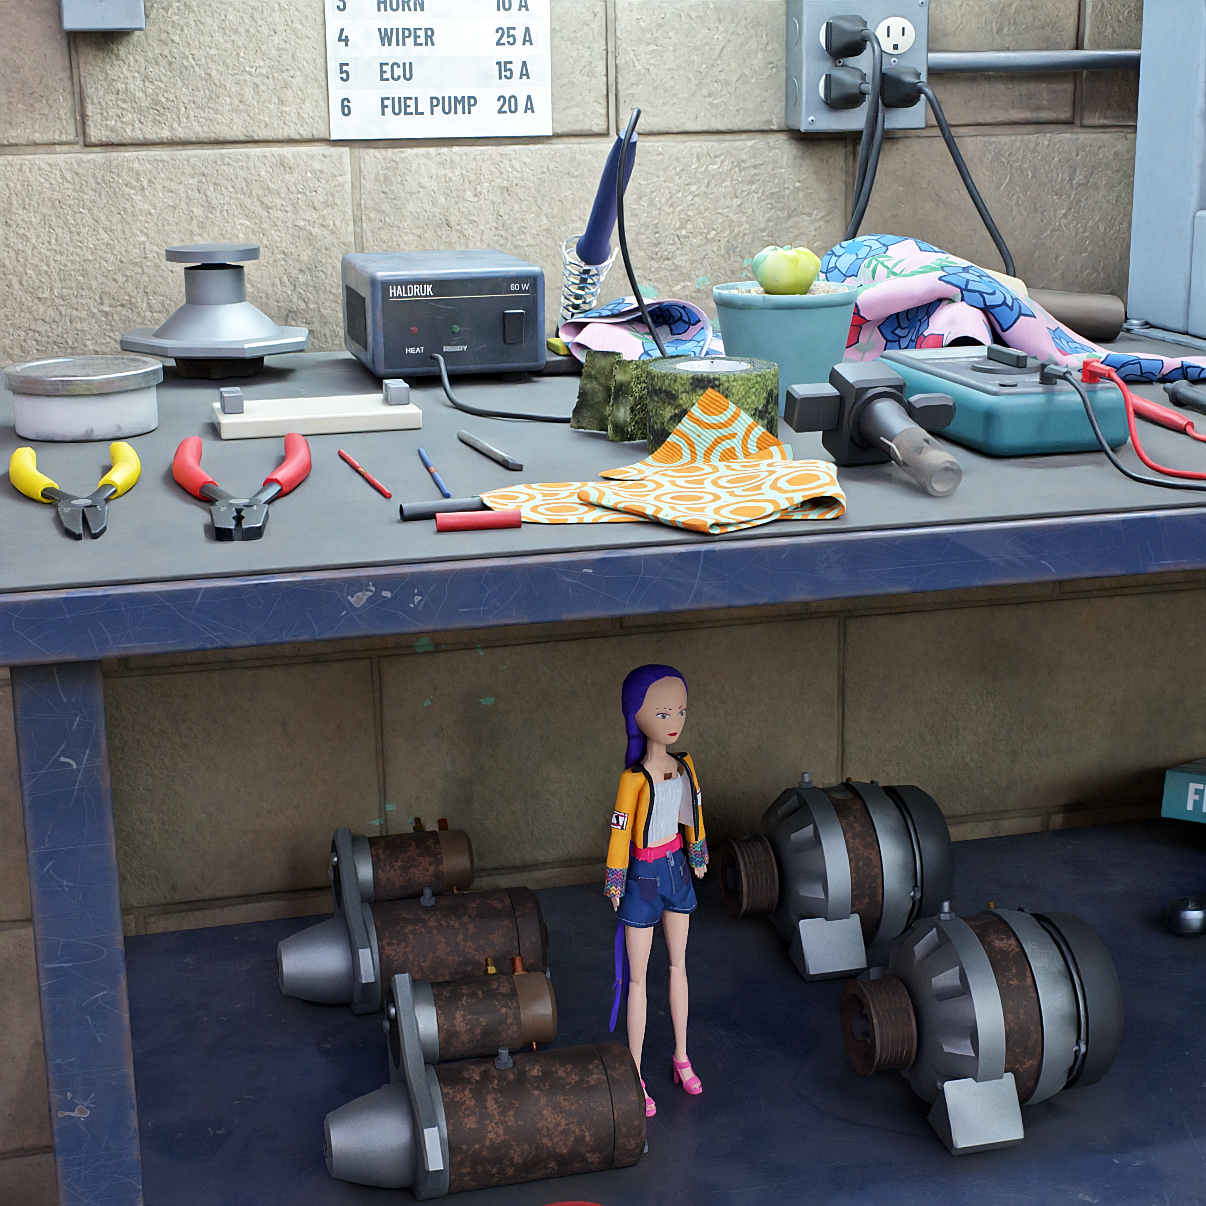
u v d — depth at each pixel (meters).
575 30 1.584
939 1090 1.300
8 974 1.651
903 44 1.603
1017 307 1.354
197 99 1.523
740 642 1.748
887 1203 1.233
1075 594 1.825
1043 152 1.710
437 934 1.468
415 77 1.559
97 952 0.945
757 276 1.260
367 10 1.537
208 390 1.389
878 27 1.595
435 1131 1.190
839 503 0.983
